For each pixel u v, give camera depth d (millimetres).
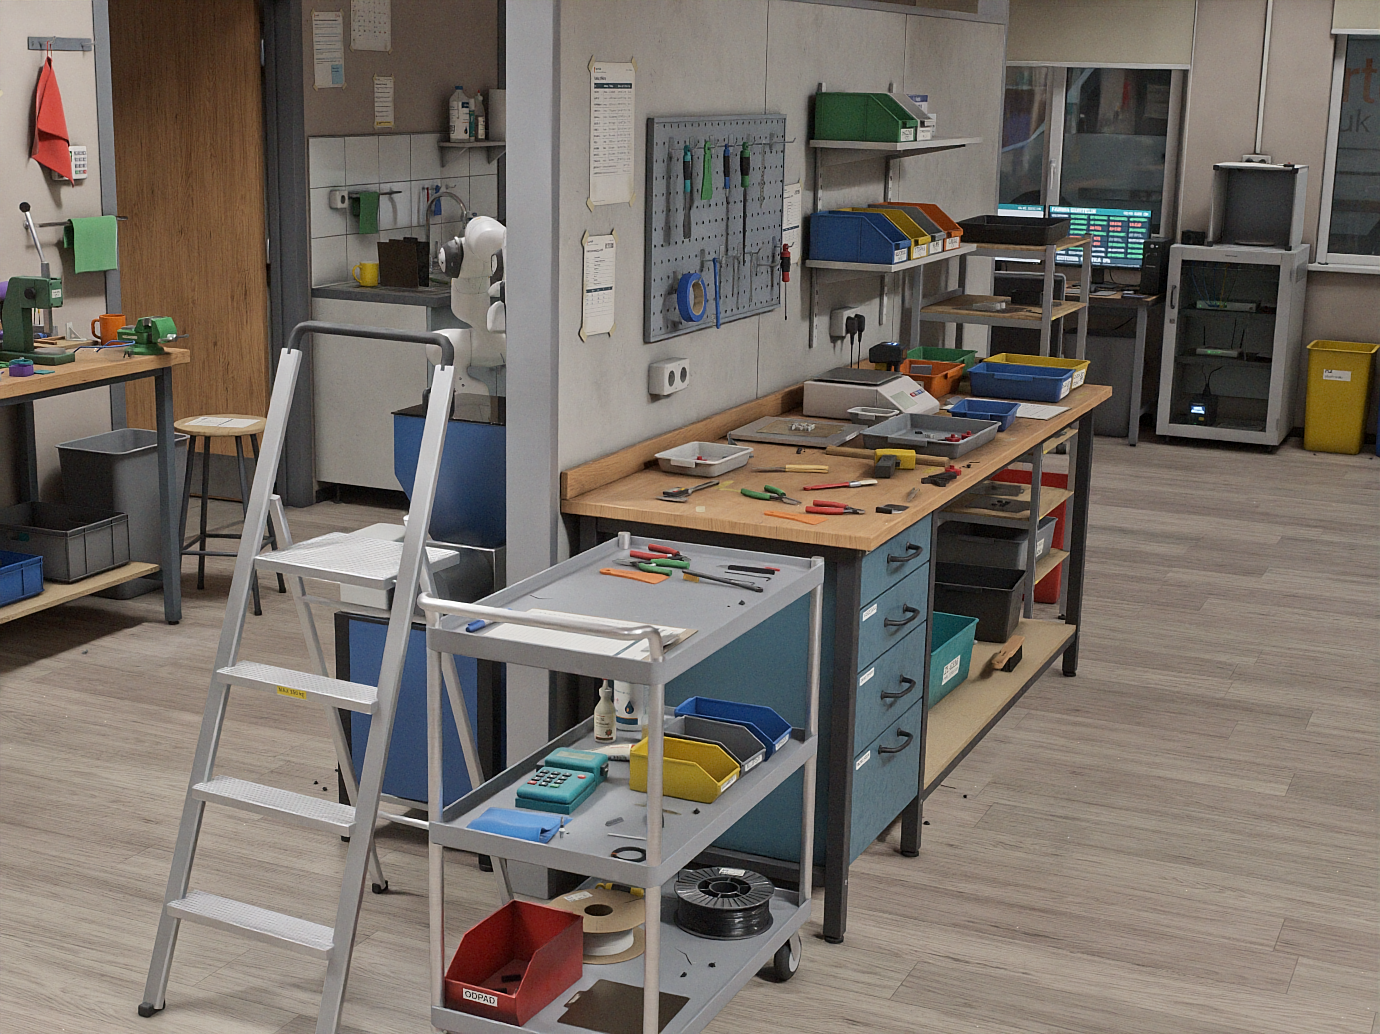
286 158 7687
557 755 3597
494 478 4422
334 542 3878
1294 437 10079
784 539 3927
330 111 7870
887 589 4141
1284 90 9764
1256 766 5218
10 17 6219
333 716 4061
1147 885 4432
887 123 5100
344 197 7951
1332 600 6912
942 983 3932
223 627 3789
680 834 3369
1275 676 6013
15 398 5539
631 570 3749
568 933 3521
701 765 3617
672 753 3636
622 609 3477
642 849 3286
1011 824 4778
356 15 7955
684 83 4458
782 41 4967
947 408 5328
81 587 5991
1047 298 5894
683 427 4645
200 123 7758
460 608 3159
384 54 8175
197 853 4497
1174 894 4385
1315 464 9376
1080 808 4892
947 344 6619
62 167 6416
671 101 4406
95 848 4513
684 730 3765
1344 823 4827
